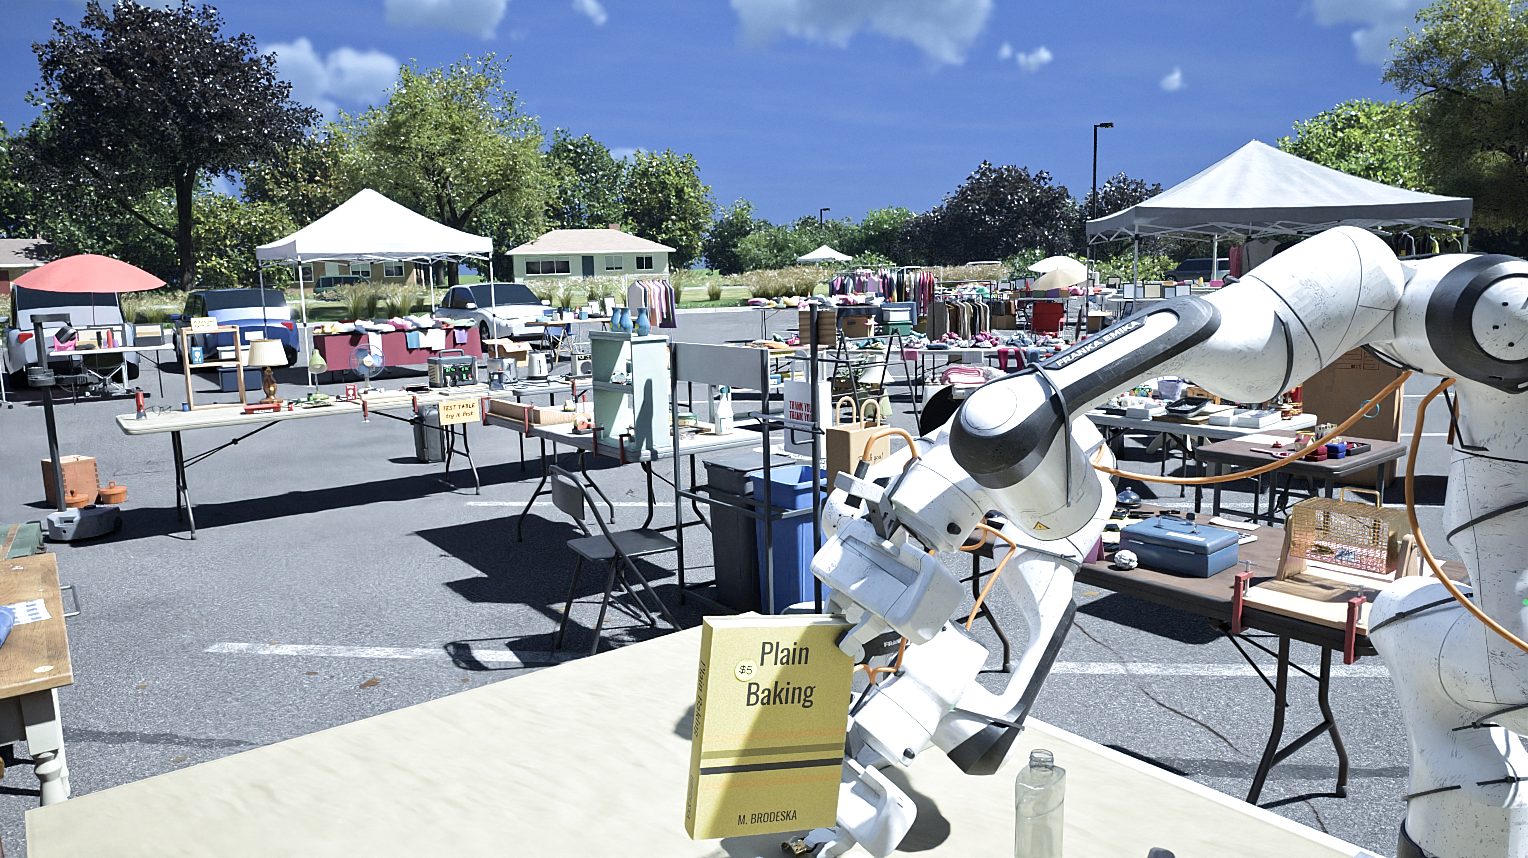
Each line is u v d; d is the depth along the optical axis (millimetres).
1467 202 10842
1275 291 862
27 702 1992
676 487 4547
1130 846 1234
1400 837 971
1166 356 846
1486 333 784
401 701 3628
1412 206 10944
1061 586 1258
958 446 884
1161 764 3030
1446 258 852
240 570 5350
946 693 1165
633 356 4445
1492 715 853
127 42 34564
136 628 4452
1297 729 3225
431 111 36968
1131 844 1239
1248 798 2441
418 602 4757
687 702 1696
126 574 5309
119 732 3394
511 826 1317
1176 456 7935
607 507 6653
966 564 5170
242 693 3718
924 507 965
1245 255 12513
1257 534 2872
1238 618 2264
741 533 4457
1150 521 2704
